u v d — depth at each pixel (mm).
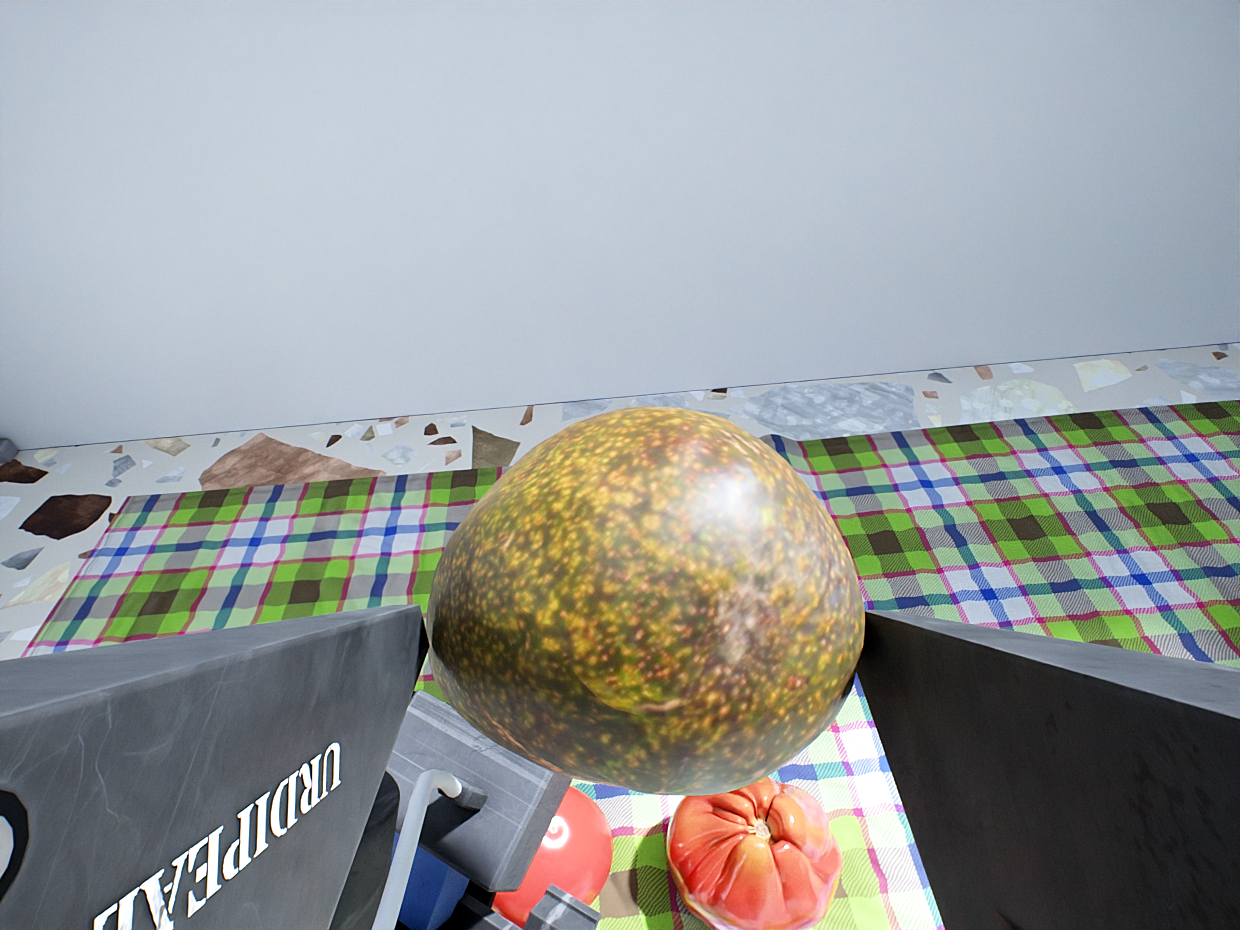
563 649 101
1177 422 645
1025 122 553
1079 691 64
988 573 536
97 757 52
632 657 98
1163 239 636
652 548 99
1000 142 563
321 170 541
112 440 712
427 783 210
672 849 368
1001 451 631
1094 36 513
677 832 370
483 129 528
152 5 460
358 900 187
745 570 99
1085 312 687
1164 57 527
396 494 635
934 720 95
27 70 480
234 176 539
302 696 84
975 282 654
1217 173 595
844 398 698
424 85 504
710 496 101
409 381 687
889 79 524
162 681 59
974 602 518
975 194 593
